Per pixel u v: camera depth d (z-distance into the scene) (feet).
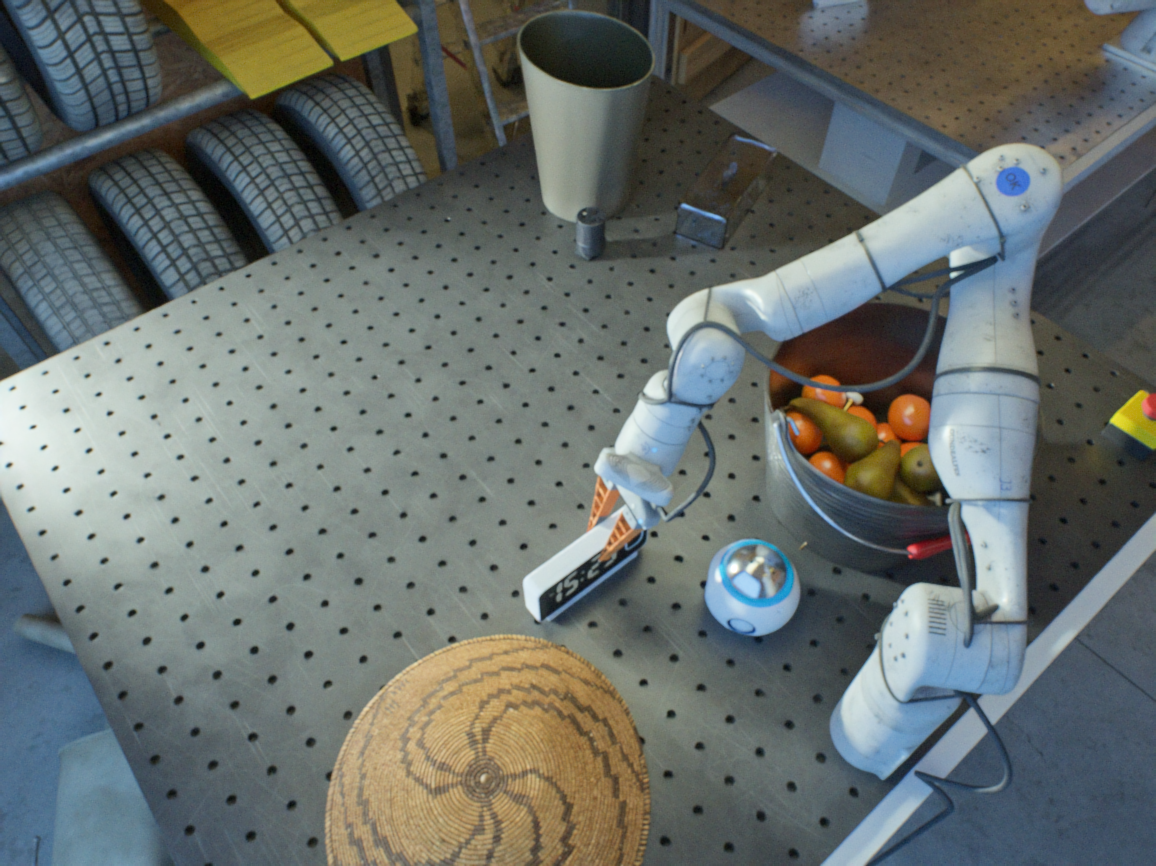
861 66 7.179
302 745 3.318
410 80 11.597
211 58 5.996
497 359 4.528
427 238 5.121
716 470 4.087
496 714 3.191
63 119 5.469
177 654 3.547
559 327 4.667
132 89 5.286
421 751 3.120
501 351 4.563
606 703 3.359
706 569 3.767
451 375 4.463
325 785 3.228
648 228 5.162
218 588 3.728
